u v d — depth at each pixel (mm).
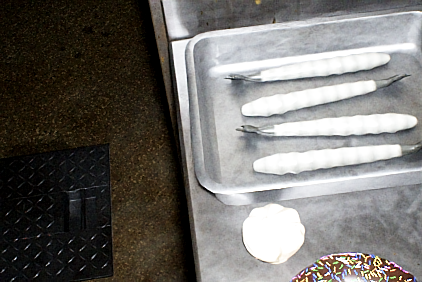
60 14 1964
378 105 581
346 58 600
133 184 1557
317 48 616
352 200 527
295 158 534
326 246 503
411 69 604
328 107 584
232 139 570
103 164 1601
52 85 1782
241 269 497
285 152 557
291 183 493
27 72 1821
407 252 495
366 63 599
